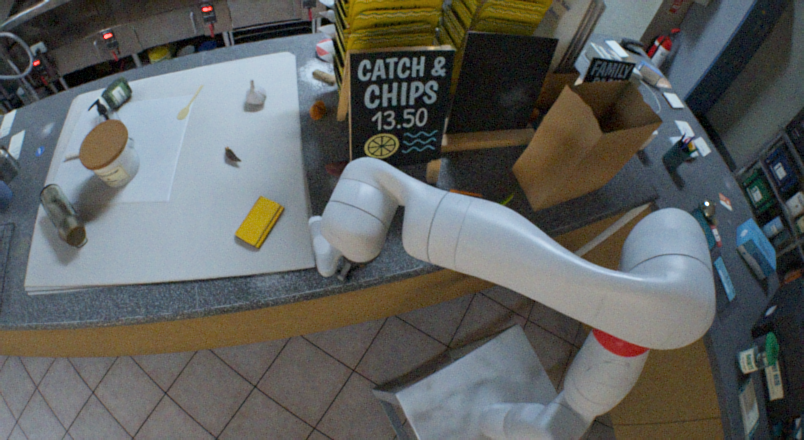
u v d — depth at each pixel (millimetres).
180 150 816
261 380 1312
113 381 1197
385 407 1181
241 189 773
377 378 1359
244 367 1333
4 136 809
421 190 329
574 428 425
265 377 1321
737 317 654
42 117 860
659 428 793
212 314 643
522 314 1533
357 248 347
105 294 618
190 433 1145
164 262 667
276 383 1313
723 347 608
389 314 1253
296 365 1362
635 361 284
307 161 833
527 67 752
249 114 888
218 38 2417
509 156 889
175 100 903
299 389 1309
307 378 1337
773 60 1487
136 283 637
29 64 1541
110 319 593
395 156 752
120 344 892
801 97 1263
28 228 663
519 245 263
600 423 1233
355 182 357
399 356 1414
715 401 579
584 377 323
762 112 1755
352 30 669
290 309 838
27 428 933
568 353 1431
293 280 685
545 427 442
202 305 638
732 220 852
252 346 1384
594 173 728
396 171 349
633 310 202
